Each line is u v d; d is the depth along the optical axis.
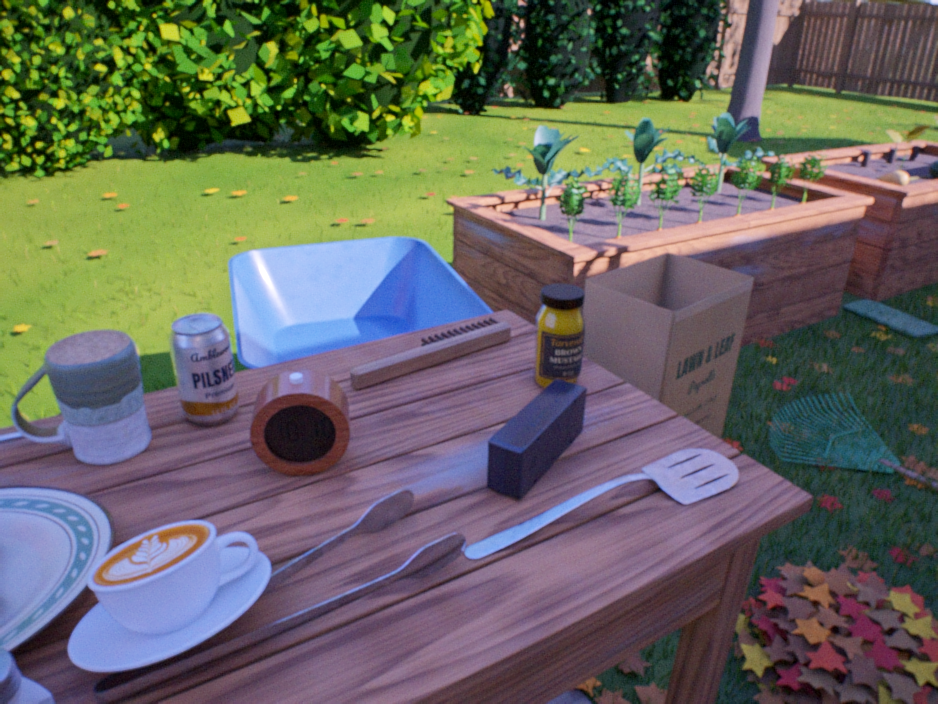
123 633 0.514
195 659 0.496
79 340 0.727
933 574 1.819
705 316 1.852
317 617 0.544
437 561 0.598
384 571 0.602
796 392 2.658
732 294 1.916
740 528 0.655
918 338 3.095
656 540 0.640
